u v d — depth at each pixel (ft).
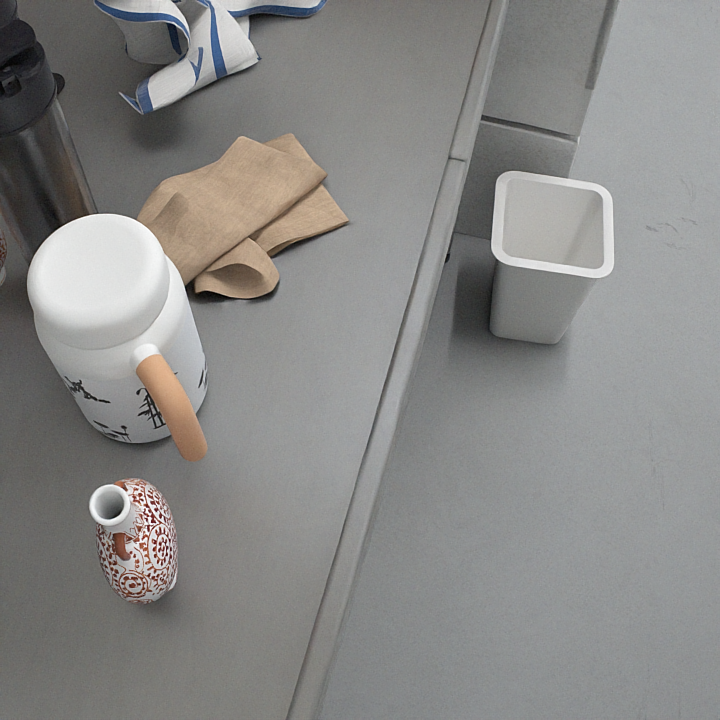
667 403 5.394
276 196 2.311
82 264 1.670
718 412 5.356
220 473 2.002
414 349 2.144
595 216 5.104
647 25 7.317
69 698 1.732
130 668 1.770
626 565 4.864
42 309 1.612
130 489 1.714
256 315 2.217
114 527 1.573
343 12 2.831
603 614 4.721
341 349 2.165
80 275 1.657
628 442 5.261
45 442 2.040
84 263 1.671
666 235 6.076
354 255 2.309
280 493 1.977
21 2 2.924
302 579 1.875
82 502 1.963
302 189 2.358
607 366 5.533
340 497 1.972
